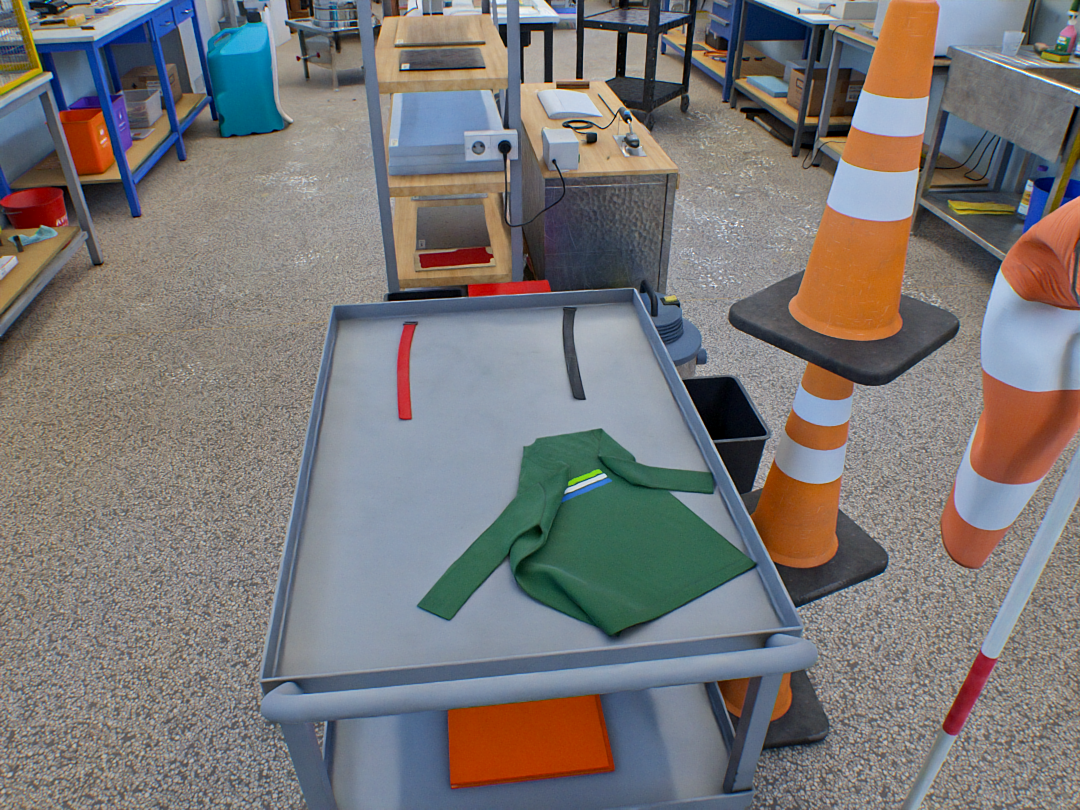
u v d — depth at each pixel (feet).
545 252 8.285
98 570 6.731
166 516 7.299
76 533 7.108
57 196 12.488
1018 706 5.579
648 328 4.582
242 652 6.029
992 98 10.434
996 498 2.784
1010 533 7.050
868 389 9.010
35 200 12.509
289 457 8.026
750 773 3.251
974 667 2.979
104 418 8.605
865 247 3.556
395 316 4.792
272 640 2.724
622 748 3.586
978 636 6.105
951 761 5.241
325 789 2.982
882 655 5.973
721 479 3.467
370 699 2.226
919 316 3.933
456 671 2.620
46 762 5.252
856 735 5.418
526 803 3.374
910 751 5.309
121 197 14.446
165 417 8.616
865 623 6.230
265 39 16.955
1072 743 5.325
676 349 7.571
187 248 12.444
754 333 3.884
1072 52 11.067
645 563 3.093
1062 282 2.310
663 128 17.918
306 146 16.932
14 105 9.636
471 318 4.772
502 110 9.459
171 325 10.348
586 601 2.880
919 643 6.060
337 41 20.533
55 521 7.239
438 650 2.763
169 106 15.566
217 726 5.500
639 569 3.067
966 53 10.849
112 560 6.830
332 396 4.083
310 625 2.854
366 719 3.714
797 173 15.311
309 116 18.993
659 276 8.597
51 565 6.776
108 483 7.691
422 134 8.163
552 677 2.283
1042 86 9.487
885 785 5.112
